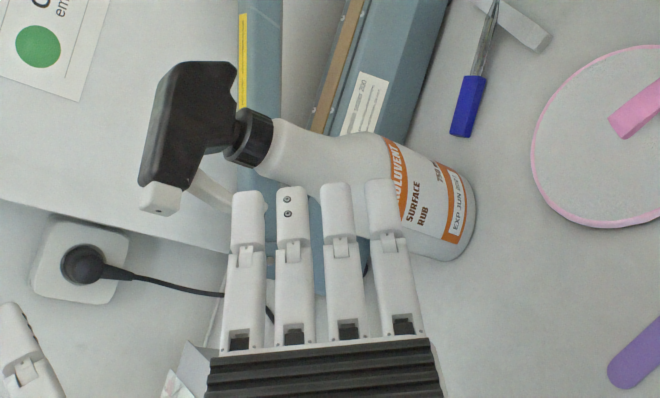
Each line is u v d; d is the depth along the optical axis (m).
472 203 0.427
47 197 0.435
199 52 0.484
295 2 0.528
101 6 0.435
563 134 0.372
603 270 0.342
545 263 0.374
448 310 0.427
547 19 0.425
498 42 0.458
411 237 0.396
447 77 0.494
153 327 0.672
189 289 0.624
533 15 0.436
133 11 0.449
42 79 0.420
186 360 0.580
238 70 0.460
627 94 0.343
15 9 0.404
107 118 0.451
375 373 0.176
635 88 0.340
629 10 0.374
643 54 0.345
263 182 0.460
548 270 0.371
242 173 0.467
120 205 0.467
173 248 0.671
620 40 0.373
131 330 0.658
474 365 0.396
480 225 0.424
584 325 0.343
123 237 0.600
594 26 0.391
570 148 0.365
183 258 0.680
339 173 0.358
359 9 0.495
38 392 0.191
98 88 0.444
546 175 0.377
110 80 0.448
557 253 0.369
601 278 0.342
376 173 0.368
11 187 0.421
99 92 0.444
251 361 0.183
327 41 0.554
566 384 0.342
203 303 0.704
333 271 0.224
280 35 0.457
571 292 0.355
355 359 0.182
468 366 0.400
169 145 0.292
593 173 0.348
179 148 0.295
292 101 0.543
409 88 0.498
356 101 0.482
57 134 0.432
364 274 0.509
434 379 0.171
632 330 0.321
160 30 0.463
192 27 0.477
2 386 0.590
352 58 0.488
